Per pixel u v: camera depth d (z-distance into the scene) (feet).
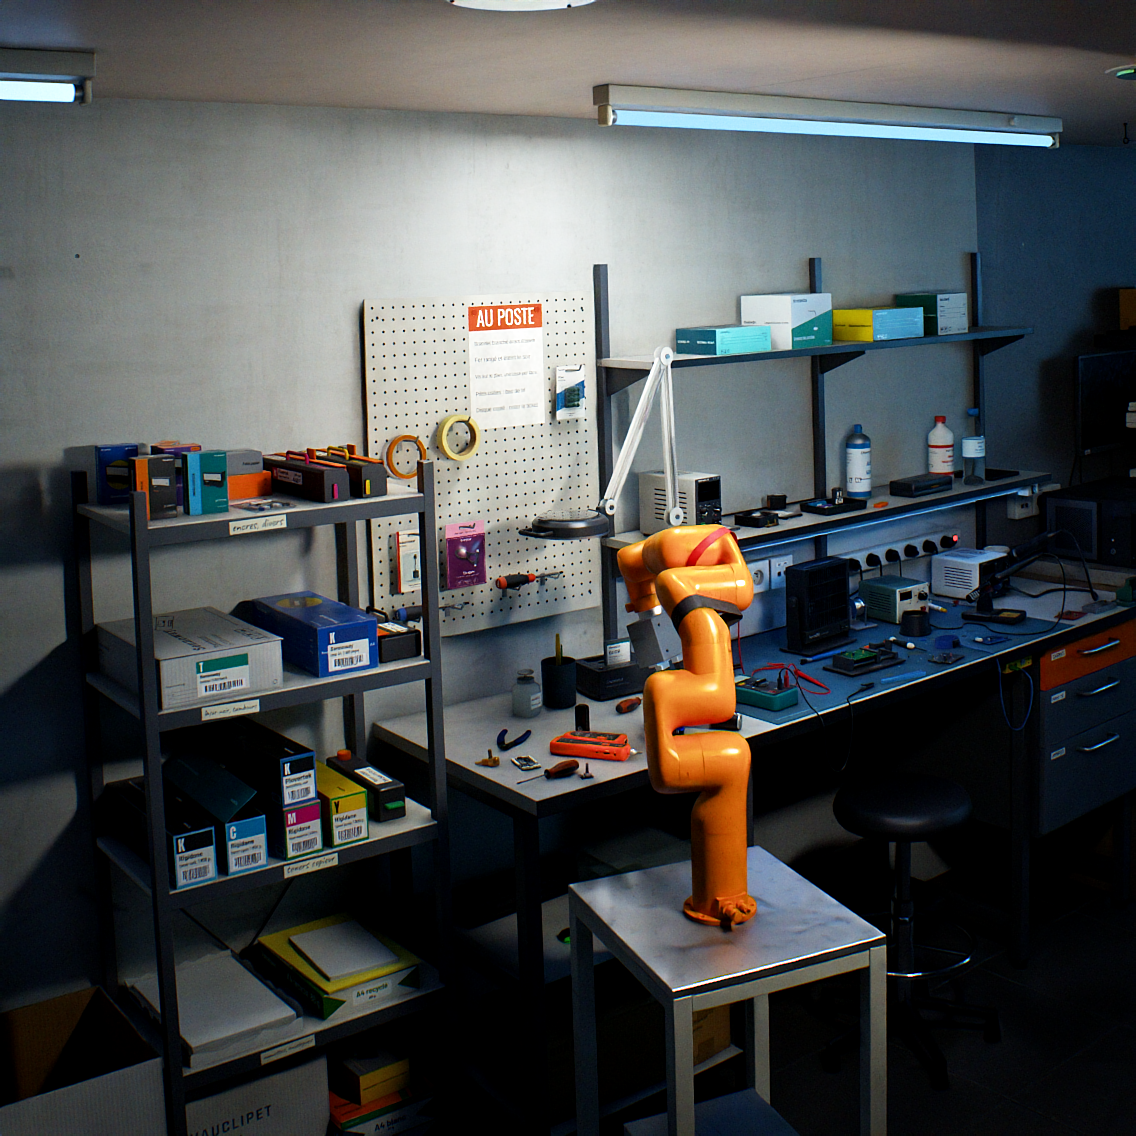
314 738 9.748
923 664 11.101
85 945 8.640
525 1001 8.654
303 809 8.416
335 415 9.983
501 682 10.741
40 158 8.752
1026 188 15.063
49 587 8.659
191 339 9.342
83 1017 8.522
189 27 6.526
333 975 8.644
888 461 13.541
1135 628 12.712
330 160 10.041
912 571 13.713
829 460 13.039
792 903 7.918
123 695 8.203
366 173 10.217
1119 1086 9.885
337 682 8.596
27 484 8.610
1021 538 14.821
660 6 6.428
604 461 11.329
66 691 8.684
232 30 6.663
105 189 9.013
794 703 10.194
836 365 12.716
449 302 10.531
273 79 8.467
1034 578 13.983
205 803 8.382
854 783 11.060
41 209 8.745
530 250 11.078
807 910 7.817
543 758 9.232
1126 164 16.317
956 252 14.282
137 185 9.150
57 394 8.759
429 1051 9.833
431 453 10.380
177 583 9.193
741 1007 9.768
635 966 7.383
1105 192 16.015
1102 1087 9.890
